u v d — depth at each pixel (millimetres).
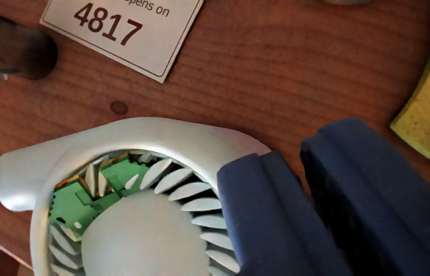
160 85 270
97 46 286
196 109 261
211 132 152
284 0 249
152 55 271
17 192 161
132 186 147
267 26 251
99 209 150
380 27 229
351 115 231
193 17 264
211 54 261
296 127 241
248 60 253
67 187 143
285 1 248
